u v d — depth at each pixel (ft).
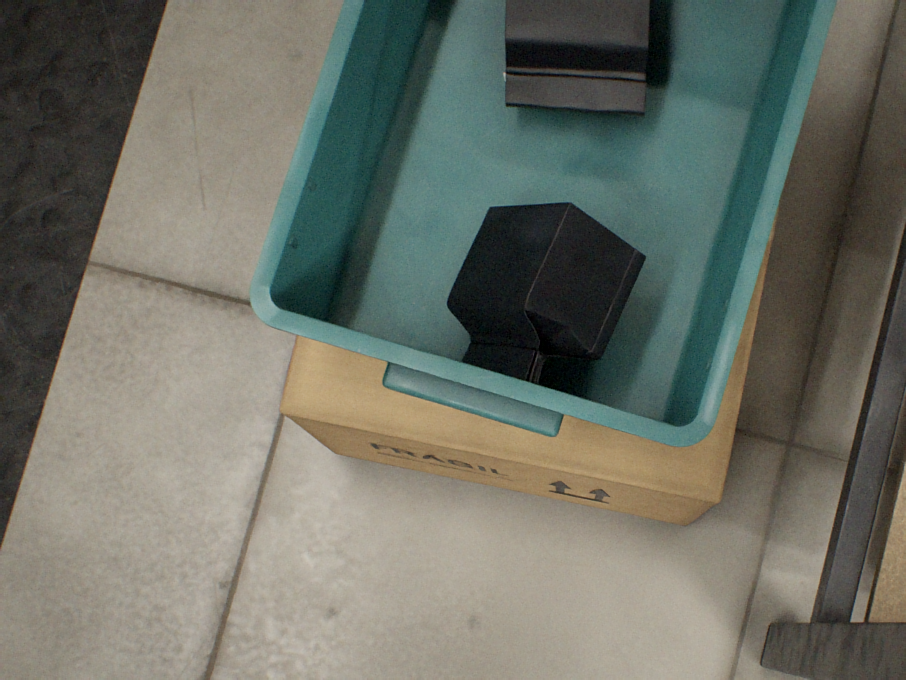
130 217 4.655
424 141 3.766
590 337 3.391
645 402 3.692
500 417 3.291
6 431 4.563
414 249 3.733
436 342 3.706
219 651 4.500
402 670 4.497
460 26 3.802
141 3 4.725
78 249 4.635
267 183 4.671
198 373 4.599
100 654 4.497
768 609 4.527
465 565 4.536
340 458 4.571
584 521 4.554
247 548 4.537
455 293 3.537
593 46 3.560
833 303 4.639
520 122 3.774
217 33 4.727
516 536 4.547
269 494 4.557
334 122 3.338
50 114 4.681
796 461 4.581
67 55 4.701
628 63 3.601
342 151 3.451
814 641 3.658
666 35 3.803
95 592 4.518
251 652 4.500
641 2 3.558
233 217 4.657
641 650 4.510
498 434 3.694
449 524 4.550
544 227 3.364
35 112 4.681
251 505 4.552
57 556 4.530
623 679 4.499
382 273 3.726
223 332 4.615
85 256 4.636
